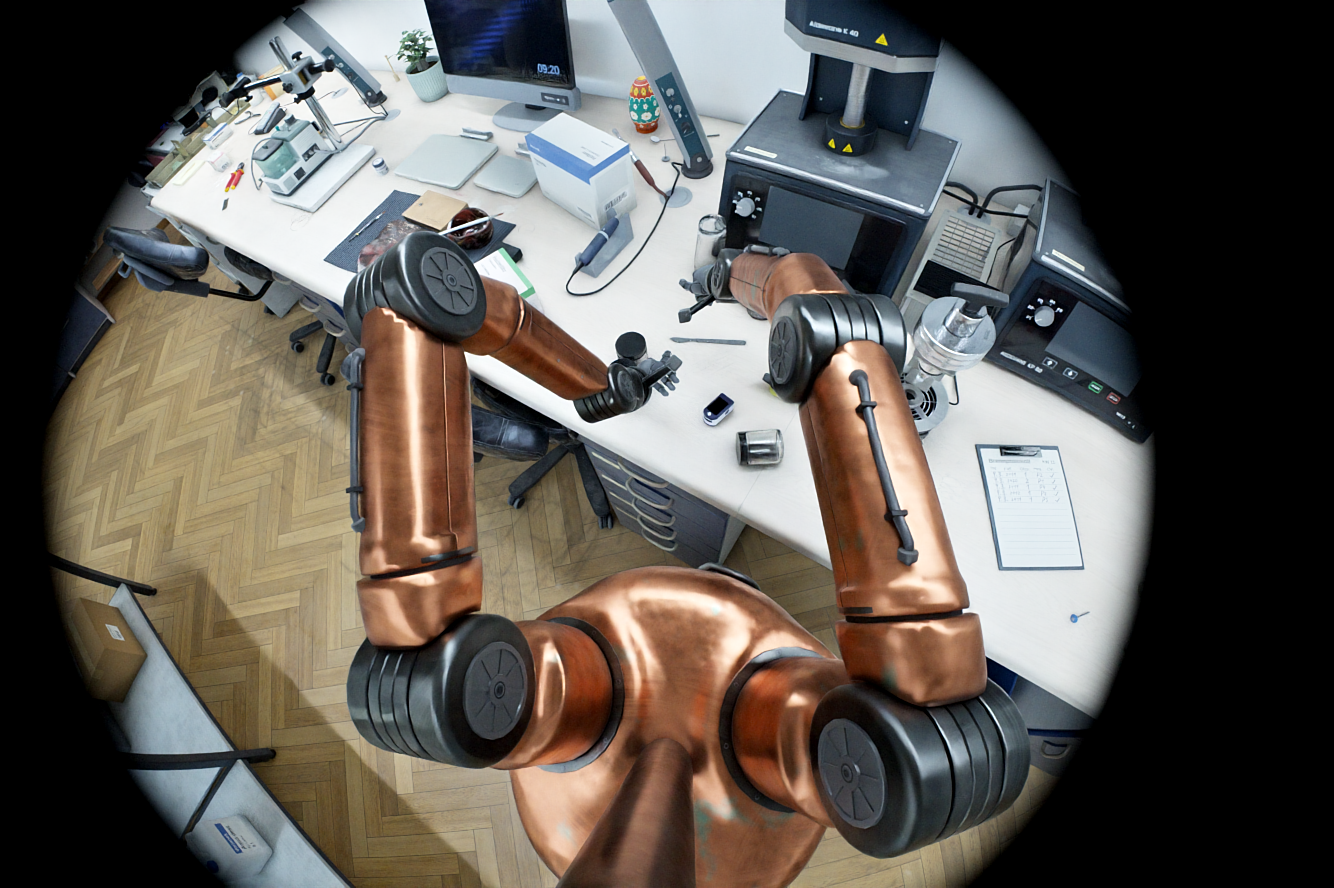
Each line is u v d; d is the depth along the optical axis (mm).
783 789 351
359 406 377
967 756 247
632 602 509
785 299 404
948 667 265
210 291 1814
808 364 372
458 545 356
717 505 870
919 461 322
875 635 294
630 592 516
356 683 343
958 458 792
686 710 455
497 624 360
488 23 1138
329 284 1262
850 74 774
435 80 1499
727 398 880
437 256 382
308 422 2333
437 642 329
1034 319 730
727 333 971
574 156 1019
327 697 1781
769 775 367
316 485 2175
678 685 467
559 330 544
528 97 1274
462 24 1178
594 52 1275
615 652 482
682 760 373
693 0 1002
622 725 450
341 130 1625
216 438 2424
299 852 1378
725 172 894
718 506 871
